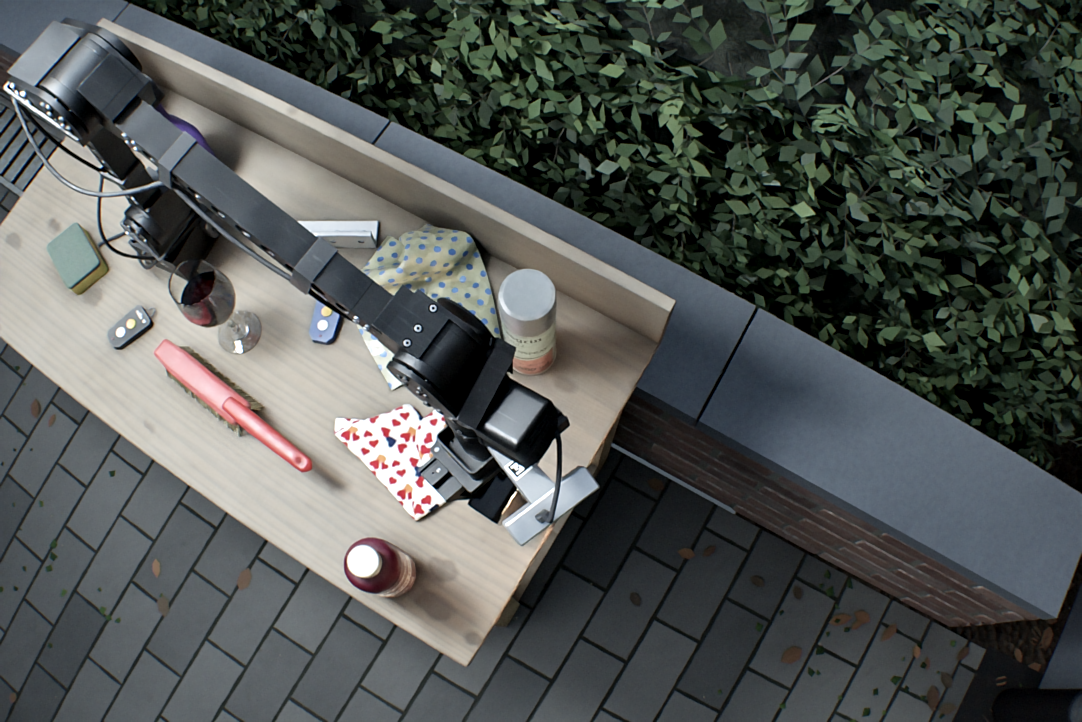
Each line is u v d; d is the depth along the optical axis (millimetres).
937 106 1109
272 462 1092
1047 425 1889
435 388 736
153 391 1126
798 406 1421
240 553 1838
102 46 643
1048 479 1364
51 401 1959
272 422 1109
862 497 1368
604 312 1138
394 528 1063
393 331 695
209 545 1843
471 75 1599
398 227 1197
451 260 1136
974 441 1392
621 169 1500
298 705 1728
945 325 1343
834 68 1220
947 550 1333
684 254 1647
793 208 1254
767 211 1289
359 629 1783
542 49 1279
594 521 1851
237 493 1079
